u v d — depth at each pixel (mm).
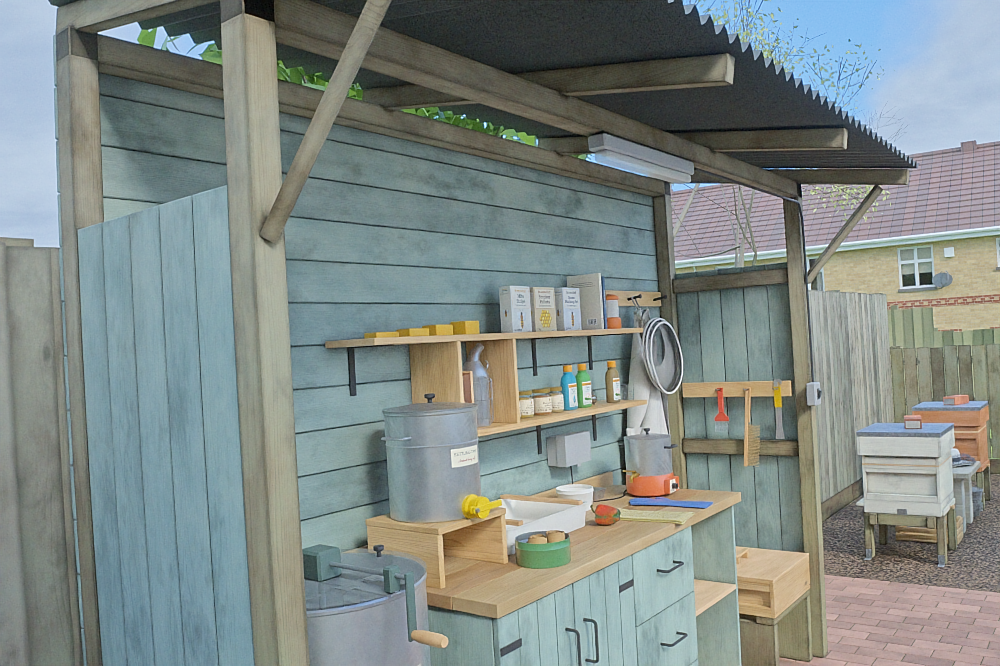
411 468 2306
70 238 1827
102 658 1798
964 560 5041
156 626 1646
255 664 1435
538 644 2204
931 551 5299
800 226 3734
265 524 1405
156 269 1607
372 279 2620
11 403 1816
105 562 1773
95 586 1803
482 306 3050
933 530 5499
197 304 1520
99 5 1756
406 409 2337
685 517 2881
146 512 1655
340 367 2496
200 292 1513
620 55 2077
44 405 1876
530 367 3391
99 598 1796
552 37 1936
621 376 3827
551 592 2247
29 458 1848
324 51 1615
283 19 1481
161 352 1603
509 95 2016
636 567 2641
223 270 1466
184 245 1542
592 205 3708
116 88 1977
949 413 6446
